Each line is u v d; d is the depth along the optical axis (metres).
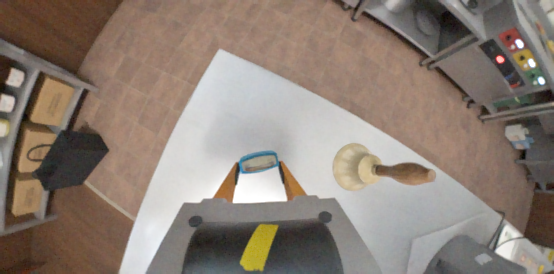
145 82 1.120
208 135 0.287
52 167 0.816
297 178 0.291
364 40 1.244
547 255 0.760
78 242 0.992
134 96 1.108
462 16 0.675
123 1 1.150
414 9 1.126
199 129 0.286
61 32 0.797
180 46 1.152
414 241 0.287
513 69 0.663
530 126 1.195
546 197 1.112
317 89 1.189
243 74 0.297
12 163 0.684
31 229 0.934
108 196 1.047
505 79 0.767
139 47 1.133
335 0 1.258
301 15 1.225
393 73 1.241
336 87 1.199
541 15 0.443
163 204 0.274
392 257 0.291
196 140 0.285
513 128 1.213
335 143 0.299
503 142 1.316
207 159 0.284
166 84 1.129
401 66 1.252
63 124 0.903
